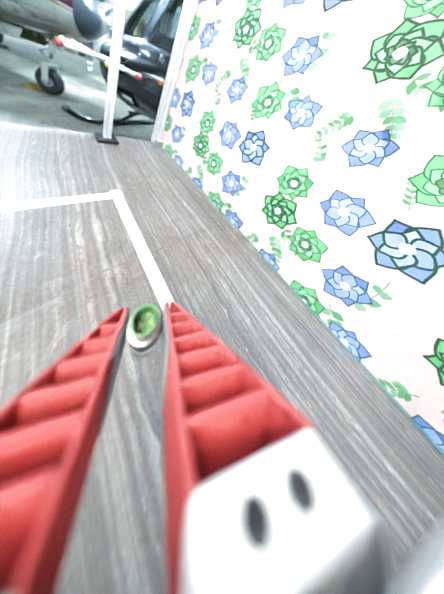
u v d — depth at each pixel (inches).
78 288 8.47
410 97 9.08
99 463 5.23
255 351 9.43
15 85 88.13
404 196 9.47
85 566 4.16
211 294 11.03
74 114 76.57
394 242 9.87
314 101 12.19
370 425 8.85
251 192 16.39
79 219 11.48
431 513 7.22
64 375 2.00
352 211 11.12
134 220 13.31
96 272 9.36
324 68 11.64
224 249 14.77
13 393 5.57
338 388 9.63
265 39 14.38
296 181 13.43
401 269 9.75
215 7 17.90
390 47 9.45
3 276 7.71
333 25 11.14
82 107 101.01
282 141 13.98
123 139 24.08
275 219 14.87
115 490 5.01
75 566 4.12
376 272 10.50
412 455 8.55
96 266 9.60
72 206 12.07
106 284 9.10
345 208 11.36
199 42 19.93
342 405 9.05
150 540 4.67
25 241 9.17
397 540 6.32
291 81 13.17
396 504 7.03
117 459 5.40
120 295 8.96
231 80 17.12
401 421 9.59
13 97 77.42
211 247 14.34
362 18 10.16
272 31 13.93
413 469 8.14
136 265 10.56
